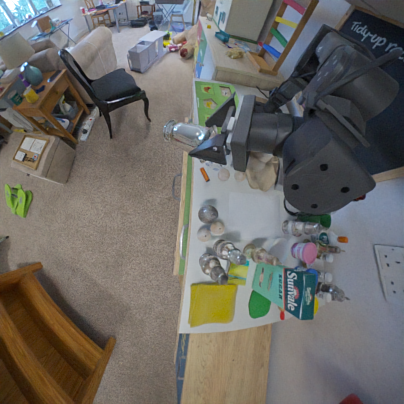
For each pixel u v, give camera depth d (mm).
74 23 2510
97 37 1233
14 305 366
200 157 240
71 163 1119
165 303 639
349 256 168
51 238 831
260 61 629
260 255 237
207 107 549
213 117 256
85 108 1351
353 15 165
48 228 870
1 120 1245
